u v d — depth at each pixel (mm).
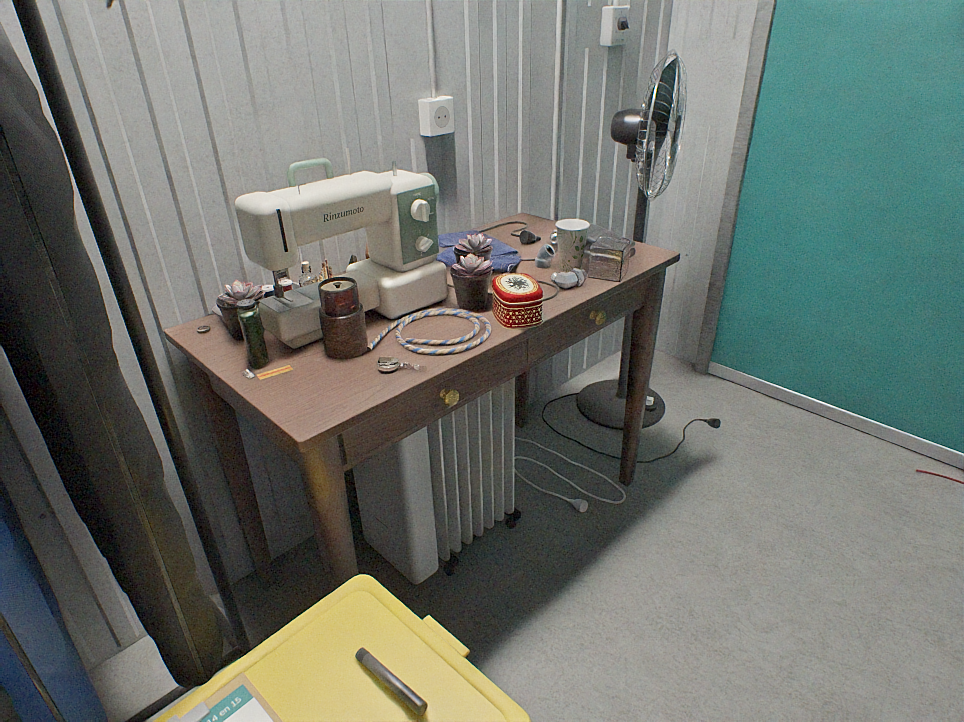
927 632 1477
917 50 1668
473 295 1298
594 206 2207
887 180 1827
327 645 915
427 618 953
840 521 1795
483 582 1641
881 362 2024
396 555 1549
